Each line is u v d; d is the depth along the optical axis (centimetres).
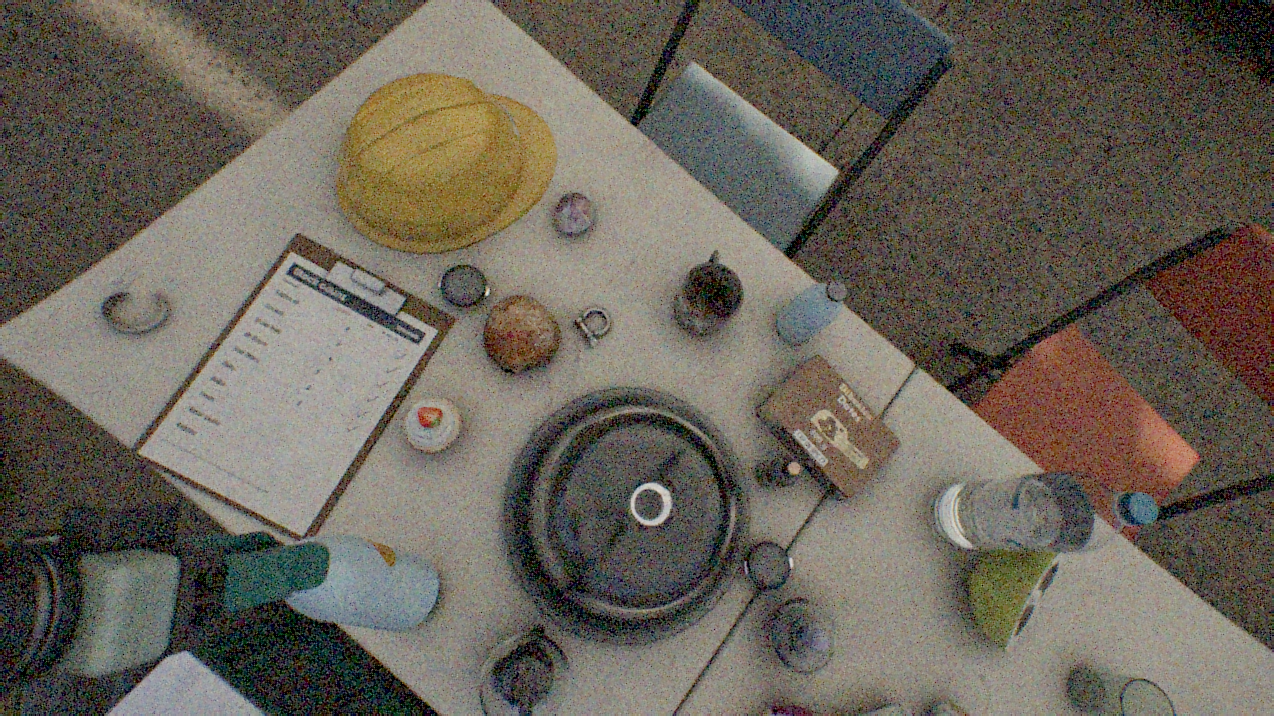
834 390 96.1
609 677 87.2
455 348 93.3
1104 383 141.4
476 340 94.0
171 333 87.8
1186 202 215.2
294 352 89.2
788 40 122.1
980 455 102.8
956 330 192.1
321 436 87.4
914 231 197.1
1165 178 216.1
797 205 139.0
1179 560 187.3
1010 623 86.5
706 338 99.7
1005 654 96.6
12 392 150.6
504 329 89.1
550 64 105.5
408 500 88.0
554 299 97.2
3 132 162.2
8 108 163.6
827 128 200.0
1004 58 216.5
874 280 191.4
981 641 96.4
